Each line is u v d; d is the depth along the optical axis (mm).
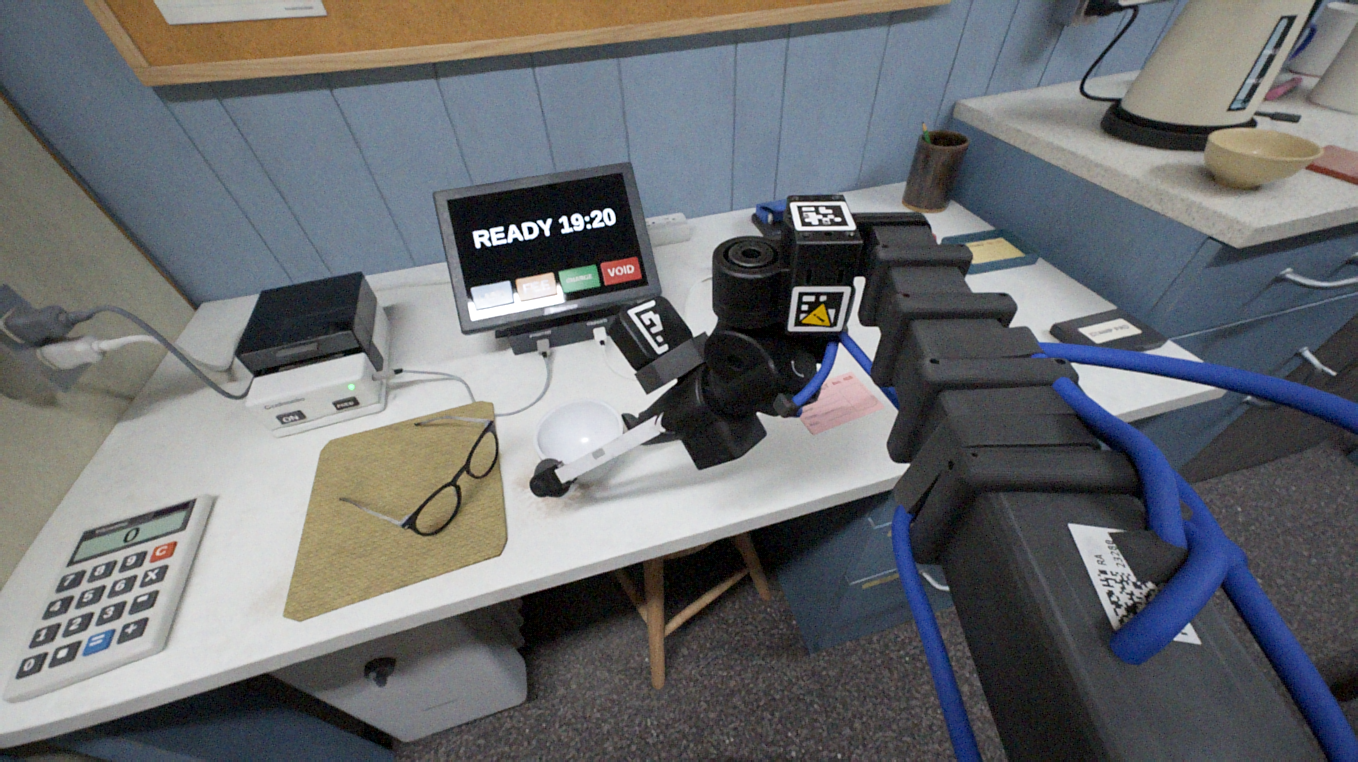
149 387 713
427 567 501
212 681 456
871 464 572
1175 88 751
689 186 959
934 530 174
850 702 1047
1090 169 776
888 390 292
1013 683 138
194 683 450
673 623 1015
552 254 685
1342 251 737
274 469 602
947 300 218
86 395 640
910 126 1001
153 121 693
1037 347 194
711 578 1243
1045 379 182
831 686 1069
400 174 811
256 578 507
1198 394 633
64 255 654
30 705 438
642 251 705
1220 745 110
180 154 723
